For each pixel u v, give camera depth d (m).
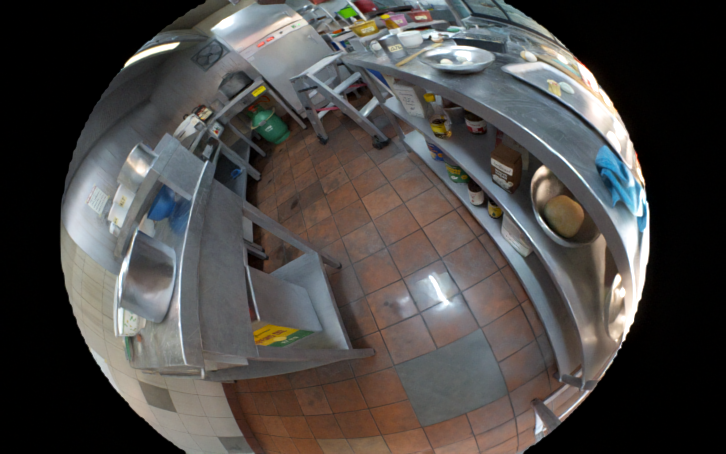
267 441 0.836
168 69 1.288
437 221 1.161
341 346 0.823
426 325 0.944
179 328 0.280
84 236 0.535
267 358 0.454
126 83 0.553
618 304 0.199
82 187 0.503
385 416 0.767
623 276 0.099
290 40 1.367
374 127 1.474
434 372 0.808
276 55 1.474
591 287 0.329
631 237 0.086
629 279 0.076
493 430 0.461
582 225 0.408
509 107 0.275
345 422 0.813
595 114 0.154
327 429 0.813
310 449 0.738
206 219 0.545
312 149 2.043
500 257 0.921
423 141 1.278
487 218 0.898
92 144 0.504
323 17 1.617
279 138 2.401
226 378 0.971
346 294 1.199
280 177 2.055
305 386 1.015
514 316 0.765
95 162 0.671
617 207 0.119
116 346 0.484
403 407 0.765
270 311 0.697
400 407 0.771
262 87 1.737
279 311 0.738
